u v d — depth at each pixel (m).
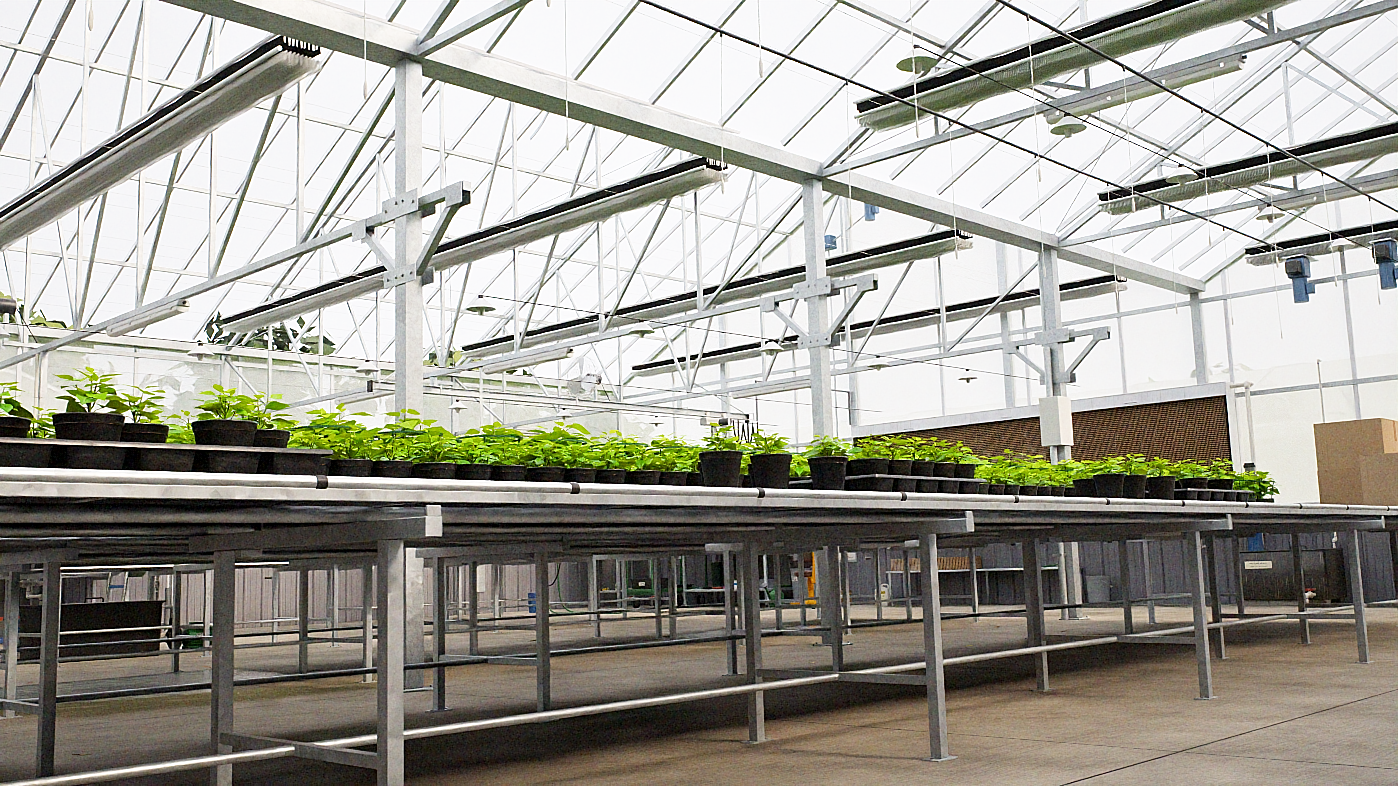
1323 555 12.213
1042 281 11.679
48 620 3.743
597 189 10.411
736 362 18.611
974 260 15.908
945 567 15.416
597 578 10.947
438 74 7.115
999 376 15.537
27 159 12.032
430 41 6.758
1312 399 12.980
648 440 19.791
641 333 9.875
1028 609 7.587
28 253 10.965
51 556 3.743
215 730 2.946
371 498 2.456
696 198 10.139
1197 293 13.844
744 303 9.681
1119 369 14.460
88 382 14.602
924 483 3.872
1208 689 4.997
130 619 10.130
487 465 3.485
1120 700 5.050
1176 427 13.721
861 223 17.193
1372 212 12.714
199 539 3.075
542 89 7.446
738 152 8.636
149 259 9.141
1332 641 7.745
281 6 6.305
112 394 2.262
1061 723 4.426
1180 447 13.674
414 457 3.440
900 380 16.556
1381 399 12.529
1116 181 11.242
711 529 4.343
